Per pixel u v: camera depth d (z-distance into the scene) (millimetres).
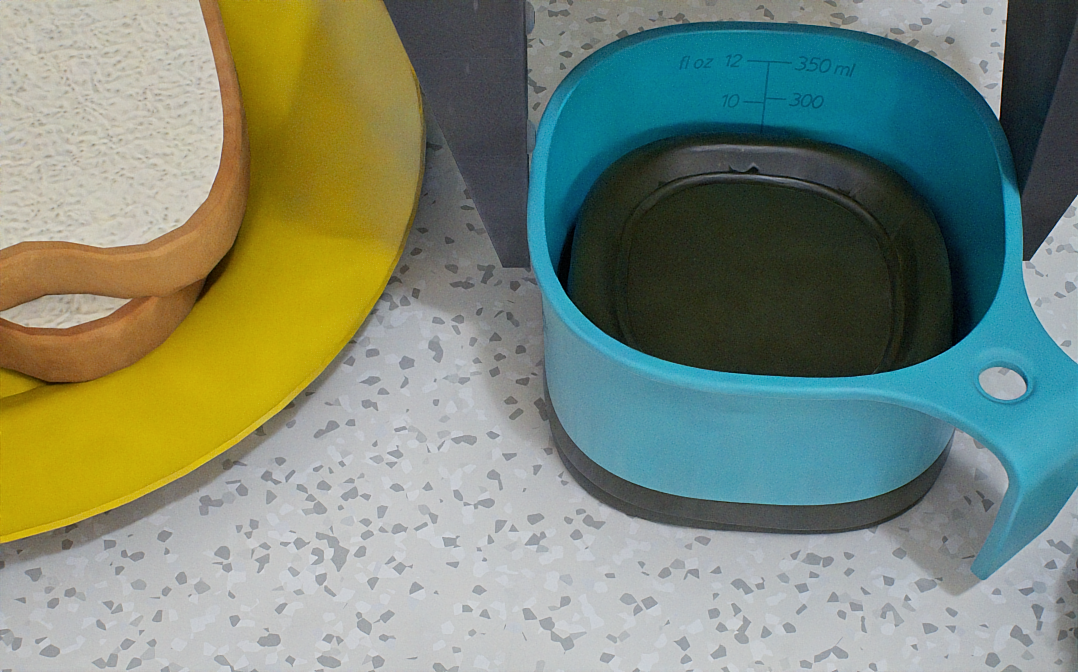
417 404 425
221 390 409
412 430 421
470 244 450
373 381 428
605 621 396
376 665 390
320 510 410
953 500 412
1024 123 387
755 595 400
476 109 368
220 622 395
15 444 403
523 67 358
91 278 410
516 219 395
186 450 400
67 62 436
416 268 446
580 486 414
